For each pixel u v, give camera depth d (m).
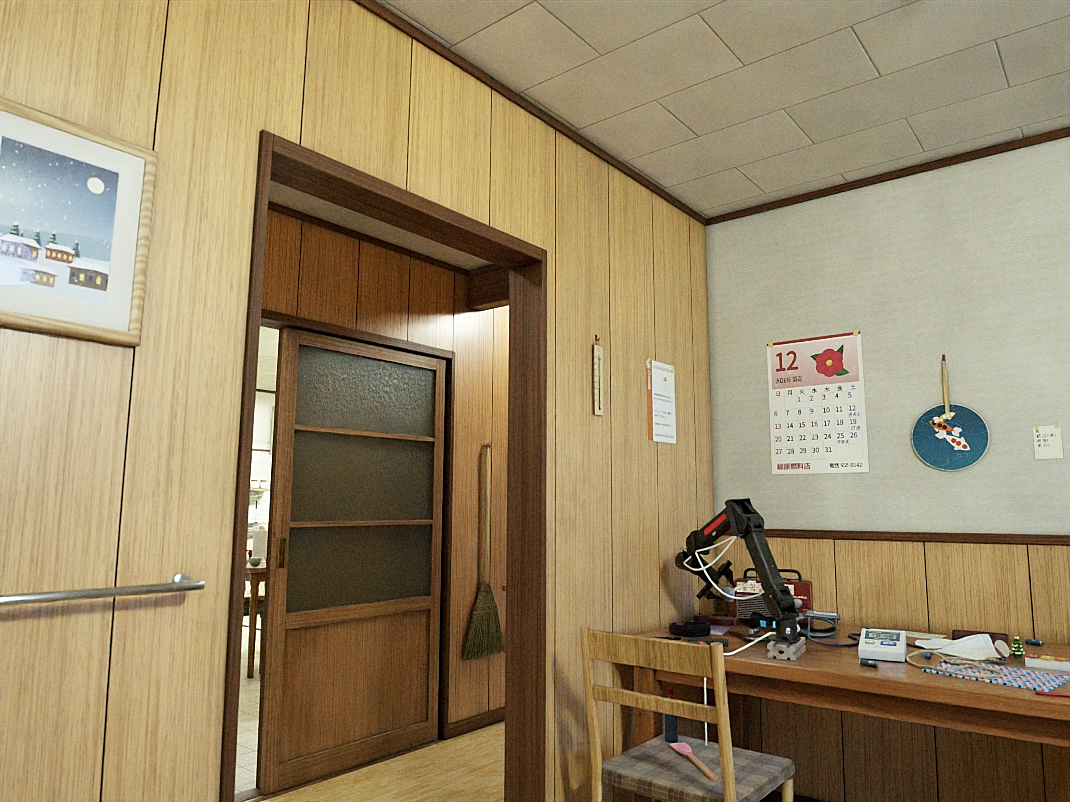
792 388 2.967
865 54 2.067
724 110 2.380
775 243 3.087
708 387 3.186
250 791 2.939
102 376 1.291
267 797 2.882
